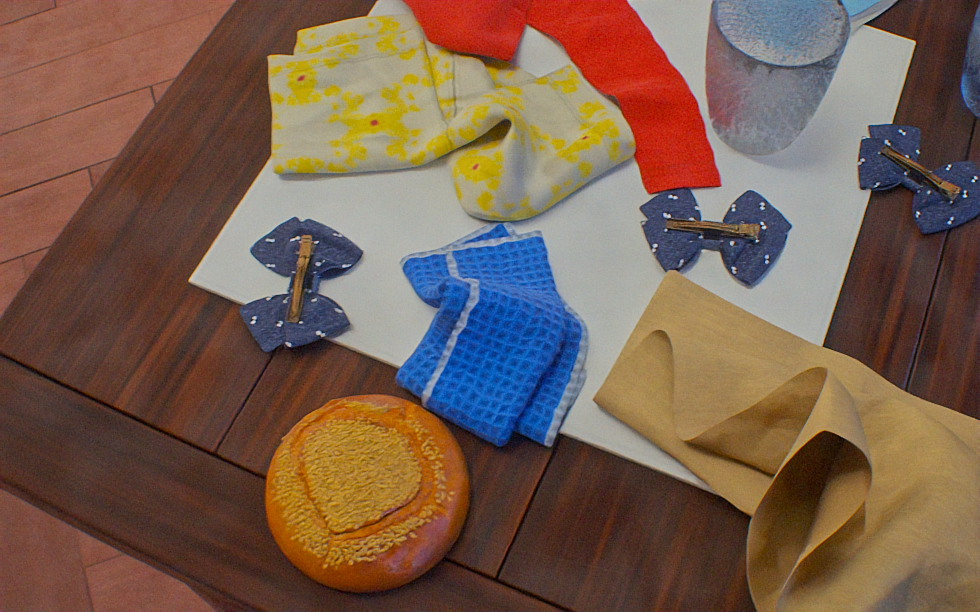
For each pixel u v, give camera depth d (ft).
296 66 2.608
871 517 2.006
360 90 2.559
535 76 2.581
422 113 2.517
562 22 2.659
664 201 2.386
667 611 1.963
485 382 2.111
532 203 2.342
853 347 2.224
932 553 1.807
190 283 2.339
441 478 2.018
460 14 2.567
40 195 5.542
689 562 2.008
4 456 2.146
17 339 2.283
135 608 4.447
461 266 2.288
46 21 6.182
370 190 2.435
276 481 2.022
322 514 1.958
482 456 2.127
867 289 2.292
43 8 6.238
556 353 2.140
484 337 2.113
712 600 1.970
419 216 2.396
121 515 2.079
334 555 1.939
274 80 2.585
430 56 2.601
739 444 1.996
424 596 1.989
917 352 2.216
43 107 5.846
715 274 2.303
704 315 2.231
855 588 1.778
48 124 5.783
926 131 2.503
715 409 2.060
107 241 2.404
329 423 2.049
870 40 2.629
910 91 2.565
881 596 1.777
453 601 1.983
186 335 2.279
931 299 2.279
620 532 2.042
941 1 2.716
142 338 2.277
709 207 2.389
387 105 2.521
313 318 2.237
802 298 2.268
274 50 2.678
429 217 2.394
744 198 2.389
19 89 5.921
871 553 1.814
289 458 2.023
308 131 2.505
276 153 2.456
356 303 2.289
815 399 1.906
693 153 2.454
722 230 2.321
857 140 2.474
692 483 2.077
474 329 2.107
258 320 2.266
